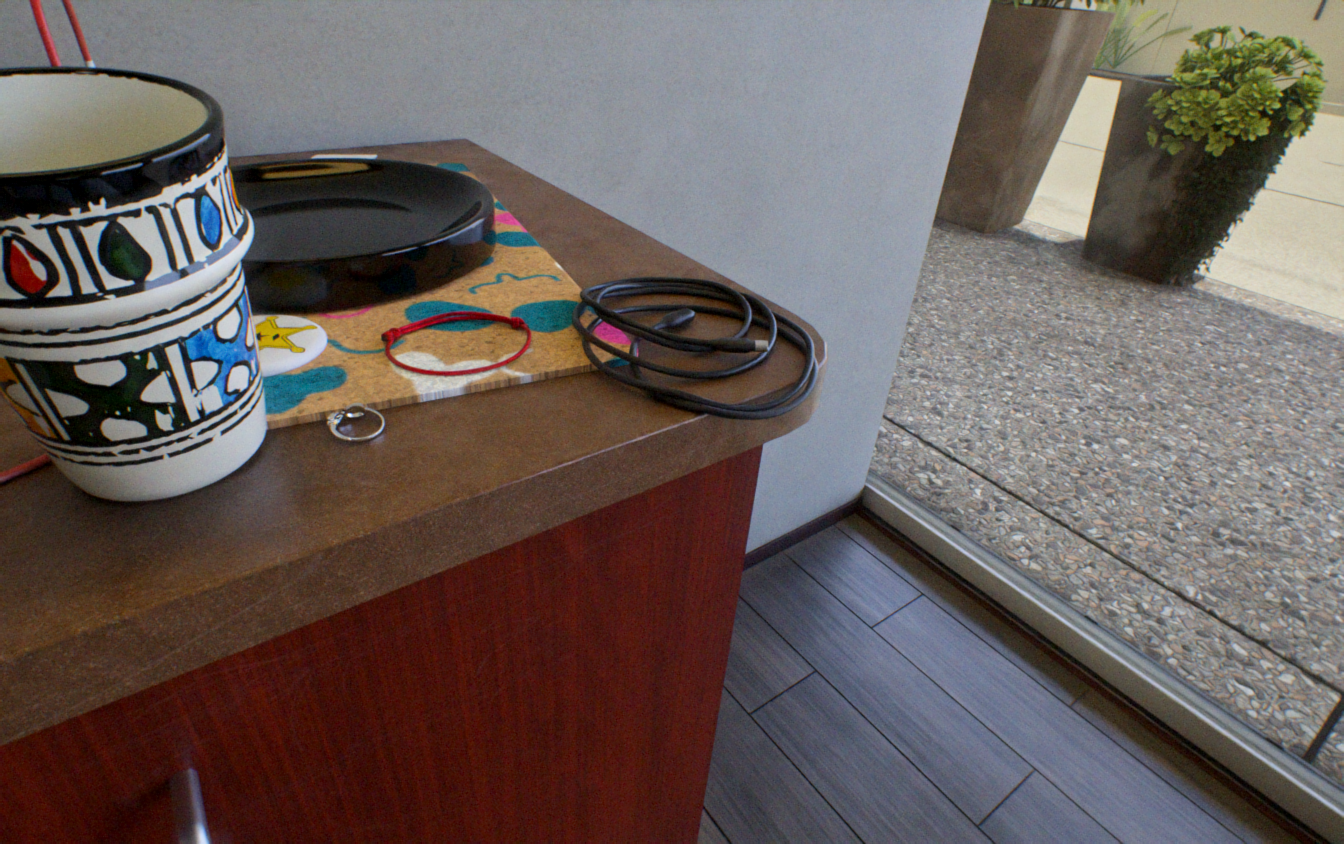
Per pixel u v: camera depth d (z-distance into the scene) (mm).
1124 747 1139
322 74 617
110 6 518
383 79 647
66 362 196
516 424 293
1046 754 1120
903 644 1289
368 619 285
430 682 323
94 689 204
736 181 952
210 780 275
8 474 242
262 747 283
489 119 721
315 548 228
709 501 385
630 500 346
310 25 595
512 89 720
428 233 433
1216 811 1058
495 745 374
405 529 244
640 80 800
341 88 630
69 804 244
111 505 237
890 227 1197
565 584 347
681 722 487
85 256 179
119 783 252
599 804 472
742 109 902
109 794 252
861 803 1035
